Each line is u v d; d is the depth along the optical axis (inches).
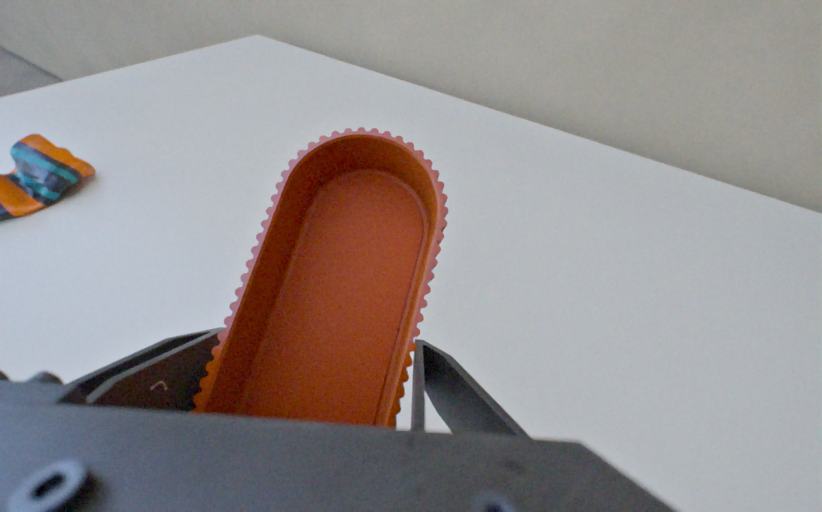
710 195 24.08
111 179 20.96
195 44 56.26
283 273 4.49
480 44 31.29
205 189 20.88
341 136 4.01
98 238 17.52
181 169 22.16
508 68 31.26
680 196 23.74
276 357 4.31
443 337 14.82
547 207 21.86
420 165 4.03
